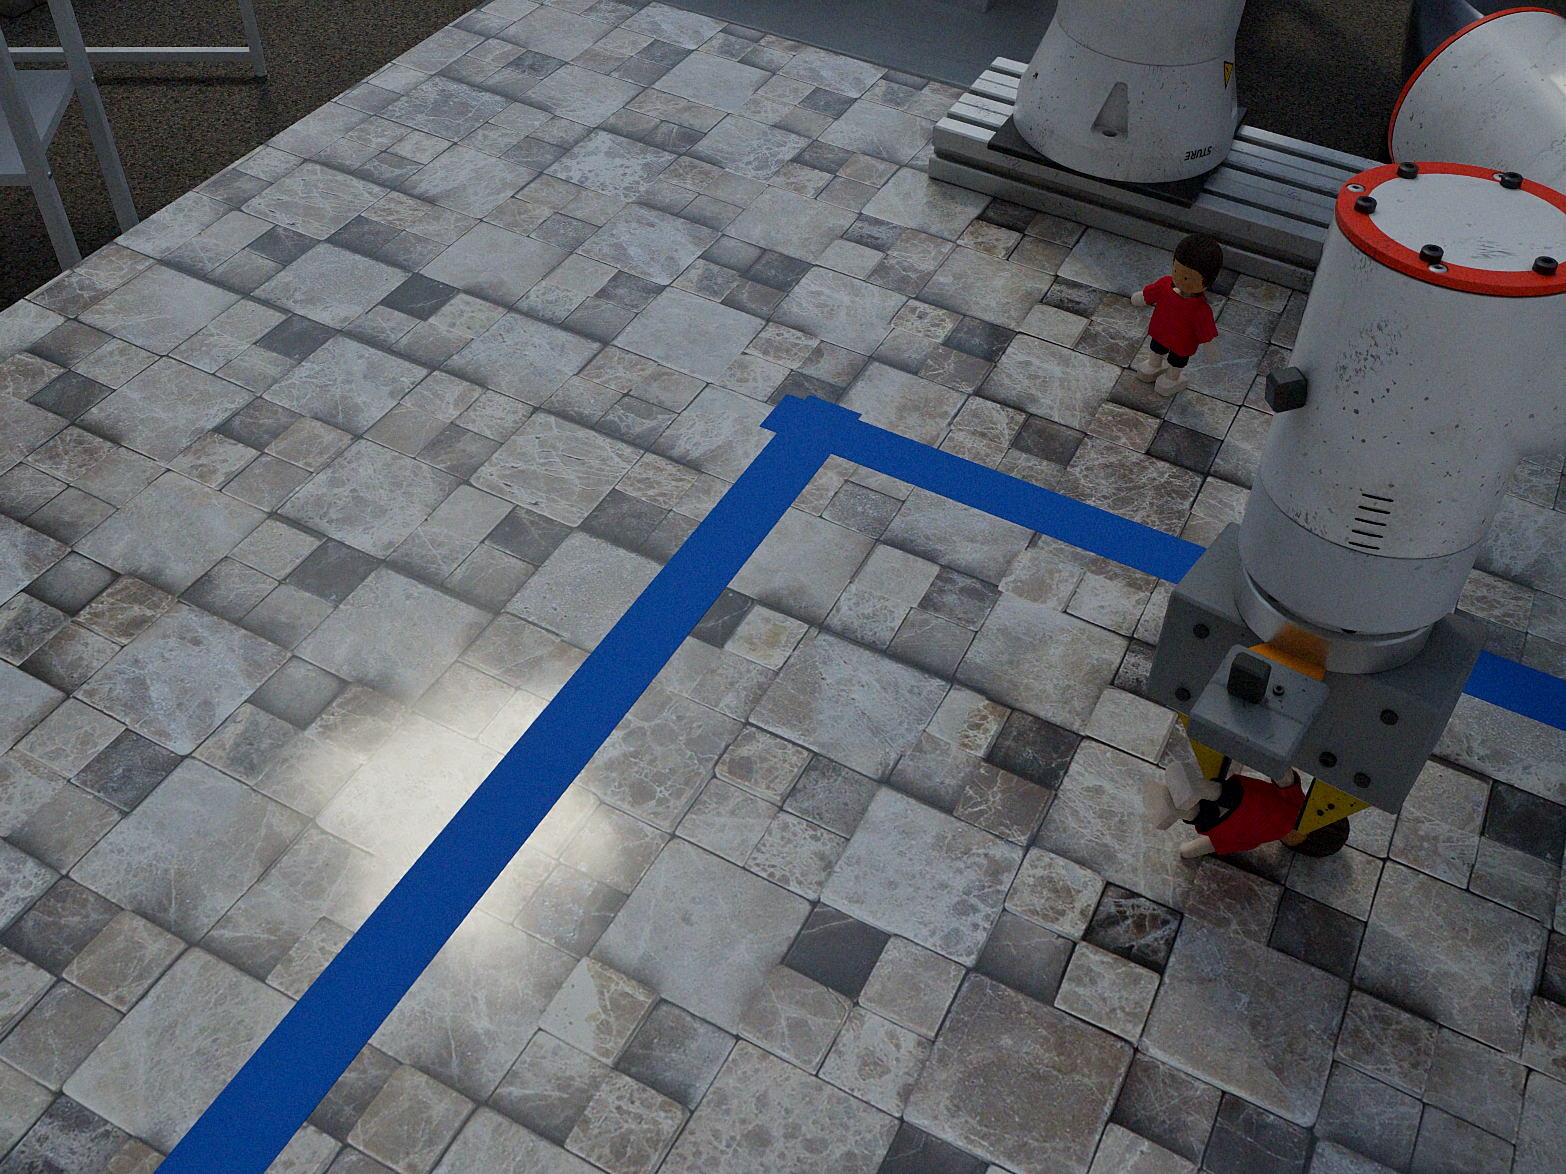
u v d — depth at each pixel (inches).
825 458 32.42
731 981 23.59
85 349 33.82
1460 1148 22.26
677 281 36.79
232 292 35.59
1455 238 17.22
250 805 25.46
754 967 23.78
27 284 90.72
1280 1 127.10
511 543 30.16
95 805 25.31
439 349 34.45
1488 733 27.91
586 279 36.66
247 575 29.19
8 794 25.38
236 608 28.57
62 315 34.65
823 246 38.17
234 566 29.34
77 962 23.27
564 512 30.86
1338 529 19.17
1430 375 17.34
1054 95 37.51
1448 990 24.10
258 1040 22.52
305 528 30.17
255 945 23.62
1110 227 39.09
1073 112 37.21
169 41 112.78
